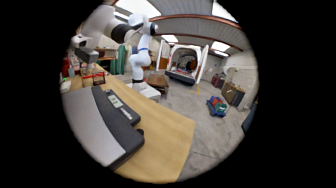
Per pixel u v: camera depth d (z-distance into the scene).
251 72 1.144
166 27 3.153
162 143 0.118
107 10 0.091
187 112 1.473
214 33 2.108
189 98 2.172
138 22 0.260
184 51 3.827
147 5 1.371
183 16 1.657
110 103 0.154
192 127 0.169
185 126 0.172
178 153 0.096
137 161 0.070
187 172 0.312
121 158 0.051
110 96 0.191
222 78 4.102
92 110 0.101
